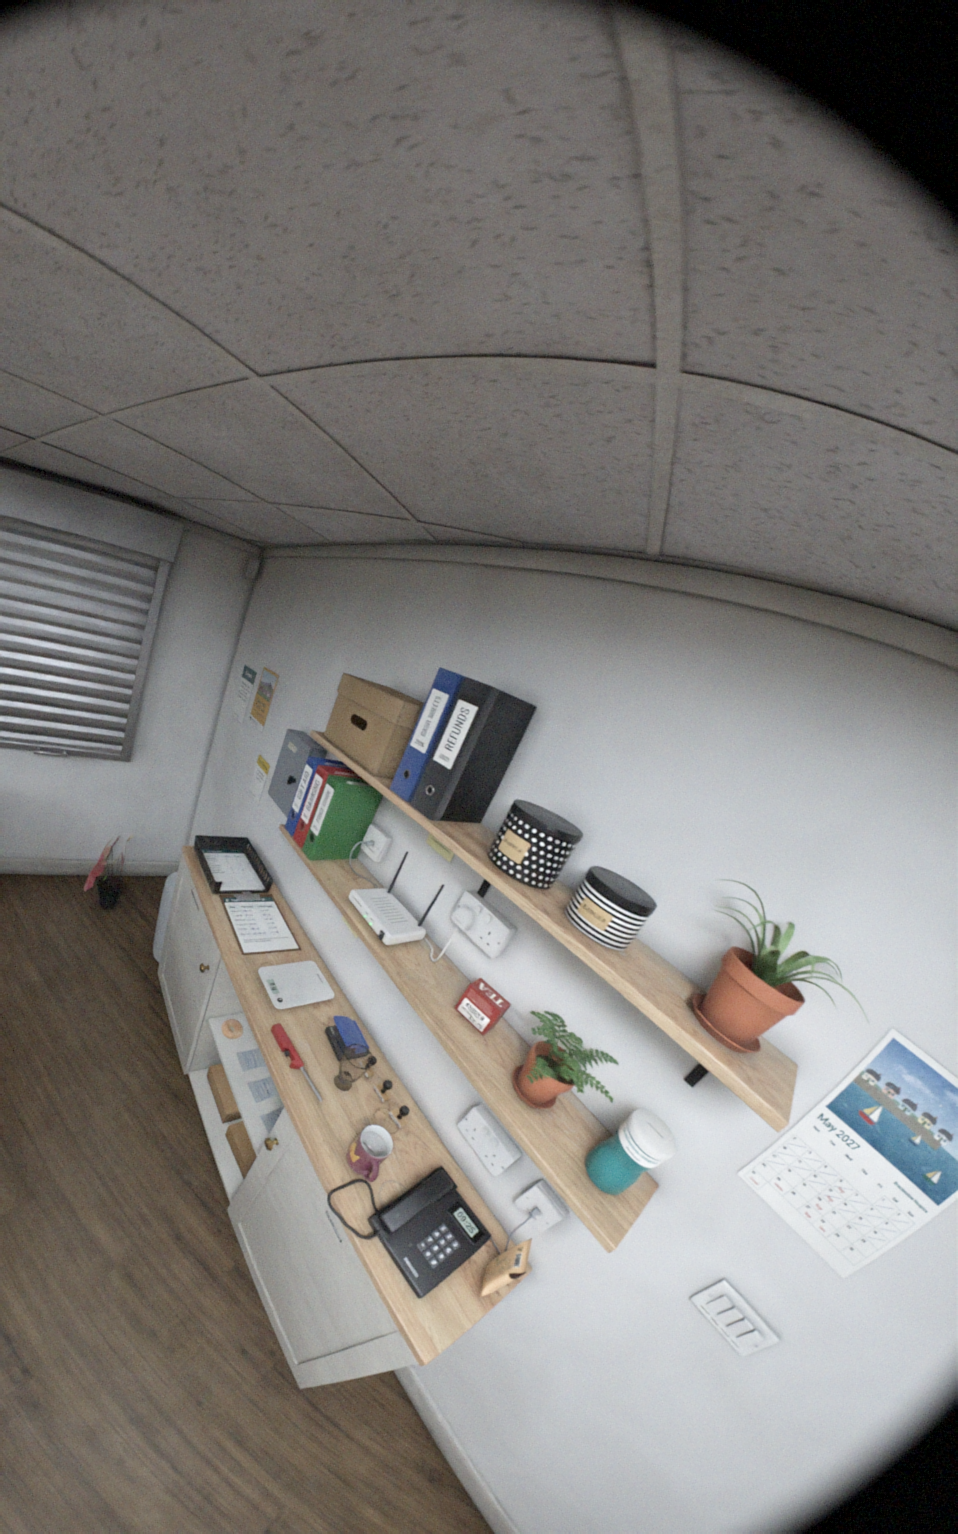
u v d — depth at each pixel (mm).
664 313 222
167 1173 1375
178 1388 776
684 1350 435
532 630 917
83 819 2569
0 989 1778
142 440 991
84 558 1897
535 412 441
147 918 2600
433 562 1192
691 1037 456
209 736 2722
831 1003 435
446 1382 803
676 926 640
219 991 1532
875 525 287
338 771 1321
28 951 2035
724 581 581
